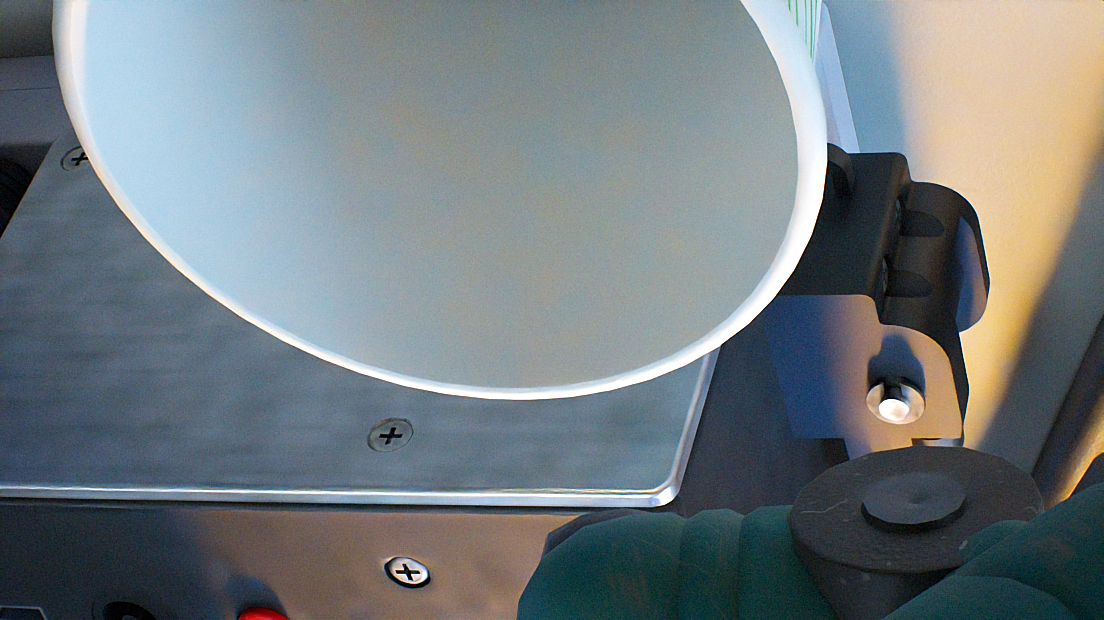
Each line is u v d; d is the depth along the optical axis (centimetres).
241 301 31.5
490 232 32.9
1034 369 44.7
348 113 33.4
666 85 33.8
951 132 41.8
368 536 35.8
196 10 31.9
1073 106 40.9
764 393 38.0
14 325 39.3
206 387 37.4
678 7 34.7
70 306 39.4
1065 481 43.9
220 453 36.4
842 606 15.8
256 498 35.9
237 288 31.5
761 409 37.8
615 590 16.1
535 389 31.3
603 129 33.7
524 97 34.3
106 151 30.4
